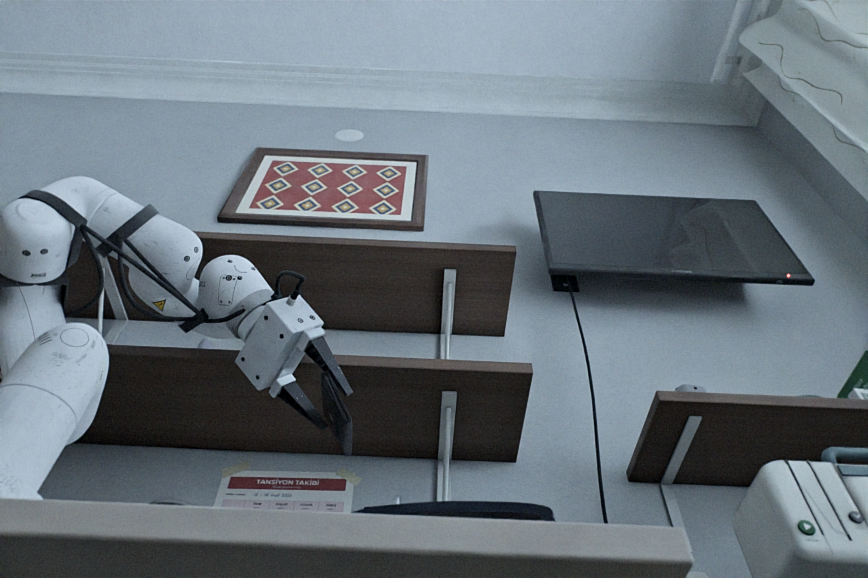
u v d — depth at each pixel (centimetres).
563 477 102.6
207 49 217.3
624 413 113.9
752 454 96.9
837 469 73.0
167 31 214.0
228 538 37.0
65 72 221.4
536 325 132.2
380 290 122.1
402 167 184.3
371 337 127.5
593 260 131.2
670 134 212.1
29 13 211.6
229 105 218.1
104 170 178.4
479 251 115.9
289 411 97.8
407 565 37.7
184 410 98.4
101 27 213.8
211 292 84.0
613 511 97.9
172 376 93.7
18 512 37.9
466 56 216.3
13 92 219.9
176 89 221.9
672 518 96.8
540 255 152.7
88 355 65.2
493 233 159.7
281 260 118.4
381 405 96.4
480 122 214.4
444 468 94.8
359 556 37.2
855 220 165.8
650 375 121.7
